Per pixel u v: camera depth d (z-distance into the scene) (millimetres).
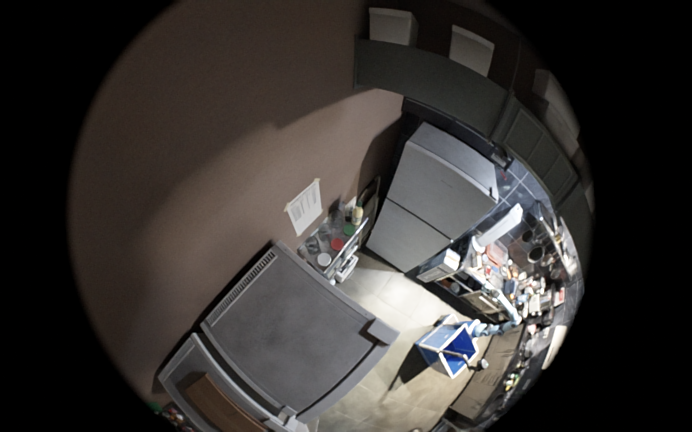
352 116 697
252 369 404
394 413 959
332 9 220
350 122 716
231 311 537
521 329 727
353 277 2228
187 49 103
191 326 480
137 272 210
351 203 1074
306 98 440
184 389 224
